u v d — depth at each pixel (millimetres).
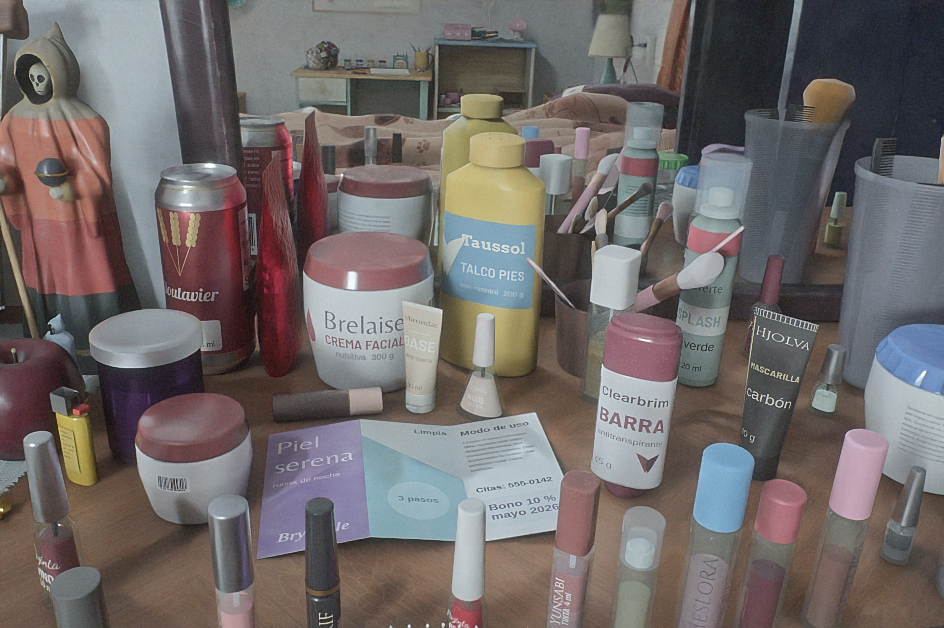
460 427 614
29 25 737
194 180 623
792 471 582
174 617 436
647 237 732
